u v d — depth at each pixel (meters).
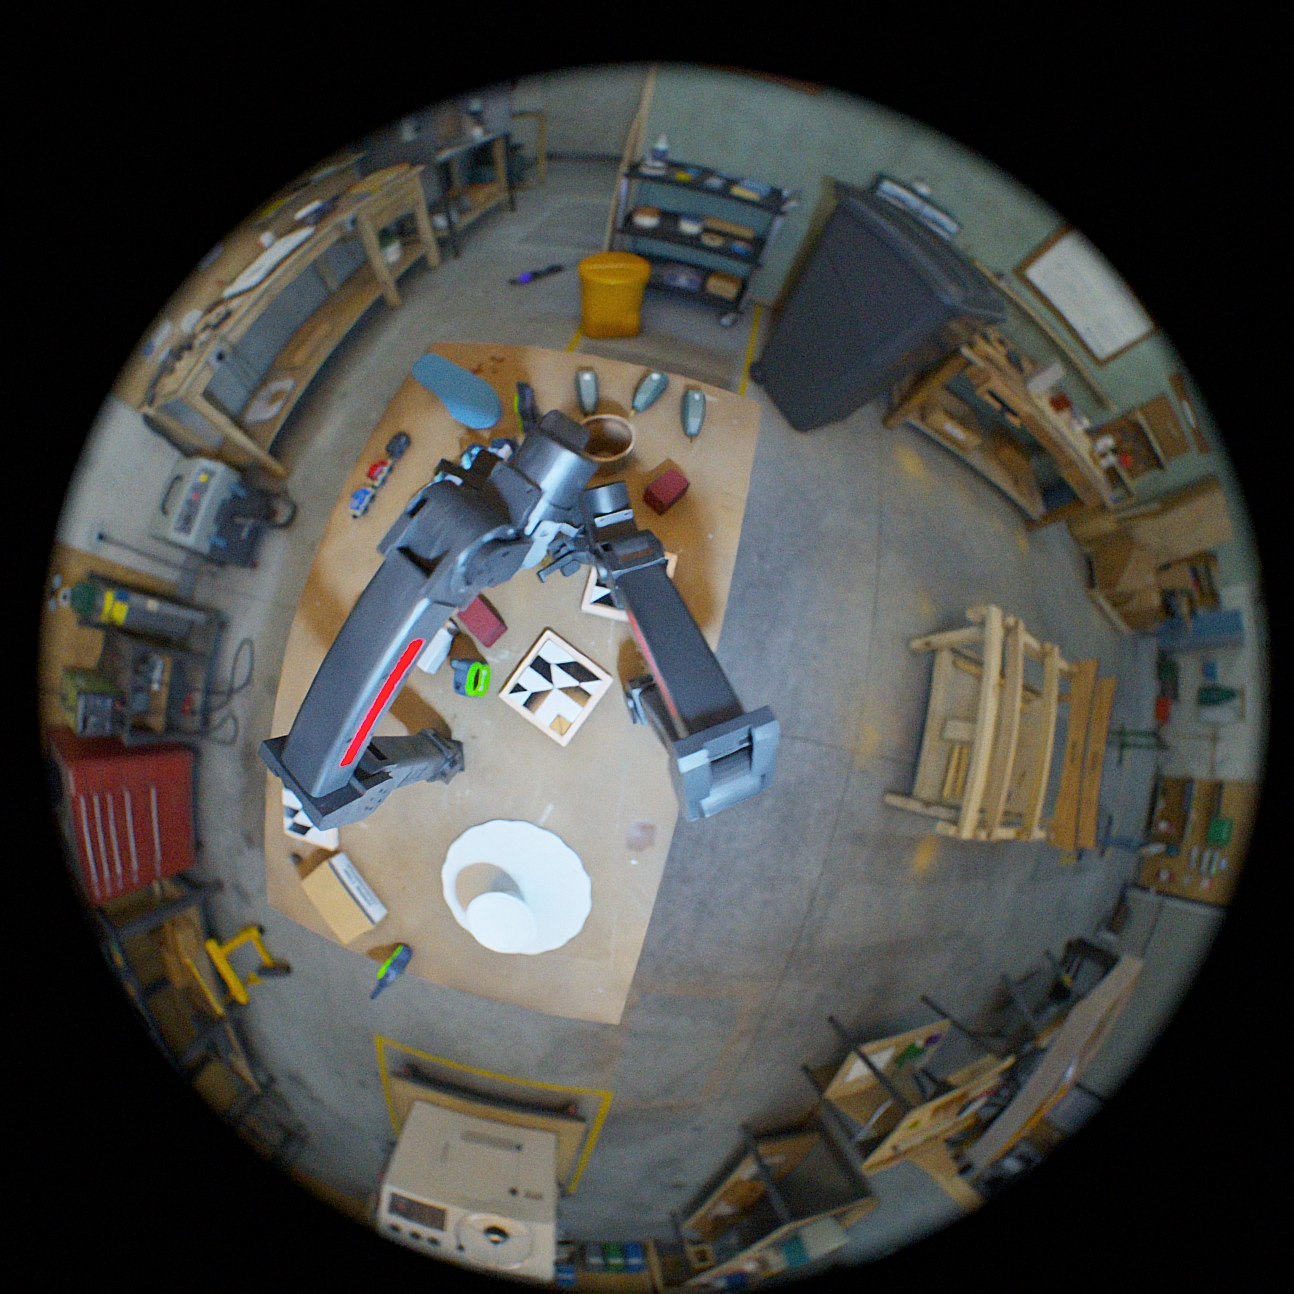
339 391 1.362
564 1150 1.125
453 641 0.670
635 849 0.698
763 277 1.563
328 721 0.216
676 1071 1.427
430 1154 0.725
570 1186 1.221
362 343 1.386
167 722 1.088
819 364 1.268
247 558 1.151
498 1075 1.287
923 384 1.418
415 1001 1.269
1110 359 0.729
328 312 1.136
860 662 1.677
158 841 0.745
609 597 0.685
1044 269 0.565
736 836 1.544
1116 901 2.300
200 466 0.732
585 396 0.693
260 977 1.044
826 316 1.046
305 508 1.326
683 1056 1.440
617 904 0.685
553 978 0.654
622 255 1.230
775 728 0.303
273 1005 1.072
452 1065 1.253
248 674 1.242
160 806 0.794
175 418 0.609
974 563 1.867
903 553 1.766
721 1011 1.485
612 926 0.681
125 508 0.535
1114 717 2.213
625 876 0.691
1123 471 1.312
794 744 1.603
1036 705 1.688
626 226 1.140
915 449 1.858
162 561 0.877
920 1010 1.668
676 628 0.352
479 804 0.660
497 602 0.687
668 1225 1.246
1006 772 1.089
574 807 0.686
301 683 0.611
